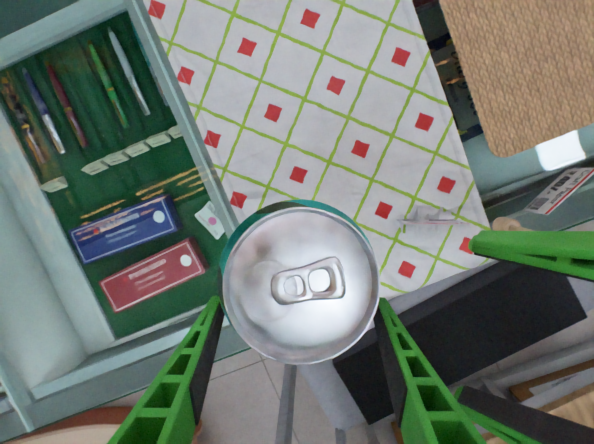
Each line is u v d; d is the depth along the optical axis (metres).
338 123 0.444
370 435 1.337
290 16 0.430
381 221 0.459
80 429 1.375
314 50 0.434
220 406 1.462
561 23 0.419
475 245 0.116
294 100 0.443
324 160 0.451
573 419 0.546
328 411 1.286
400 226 0.455
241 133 0.451
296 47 0.435
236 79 0.442
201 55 0.440
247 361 1.432
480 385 1.364
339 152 0.449
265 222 0.145
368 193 0.455
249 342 0.141
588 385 0.552
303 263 0.145
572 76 0.426
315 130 0.446
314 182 0.455
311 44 0.434
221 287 0.148
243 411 1.461
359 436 1.457
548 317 1.108
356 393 1.165
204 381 0.133
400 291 0.468
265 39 0.435
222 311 0.163
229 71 0.441
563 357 1.336
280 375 1.434
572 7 0.416
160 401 0.119
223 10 0.432
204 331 0.142
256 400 1.453
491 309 1.112
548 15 0.418
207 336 0.140
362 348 1.146
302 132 0.447
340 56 0.434
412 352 0.131
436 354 1.137
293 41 0.434
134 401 1.473
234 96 0.445
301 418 1.456
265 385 1.442
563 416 0.546
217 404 1.461
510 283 1.099
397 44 0.430
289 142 0.450
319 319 0.147
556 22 0.419
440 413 0.107
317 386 1.275
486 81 0.430
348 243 0.147
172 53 0.441
